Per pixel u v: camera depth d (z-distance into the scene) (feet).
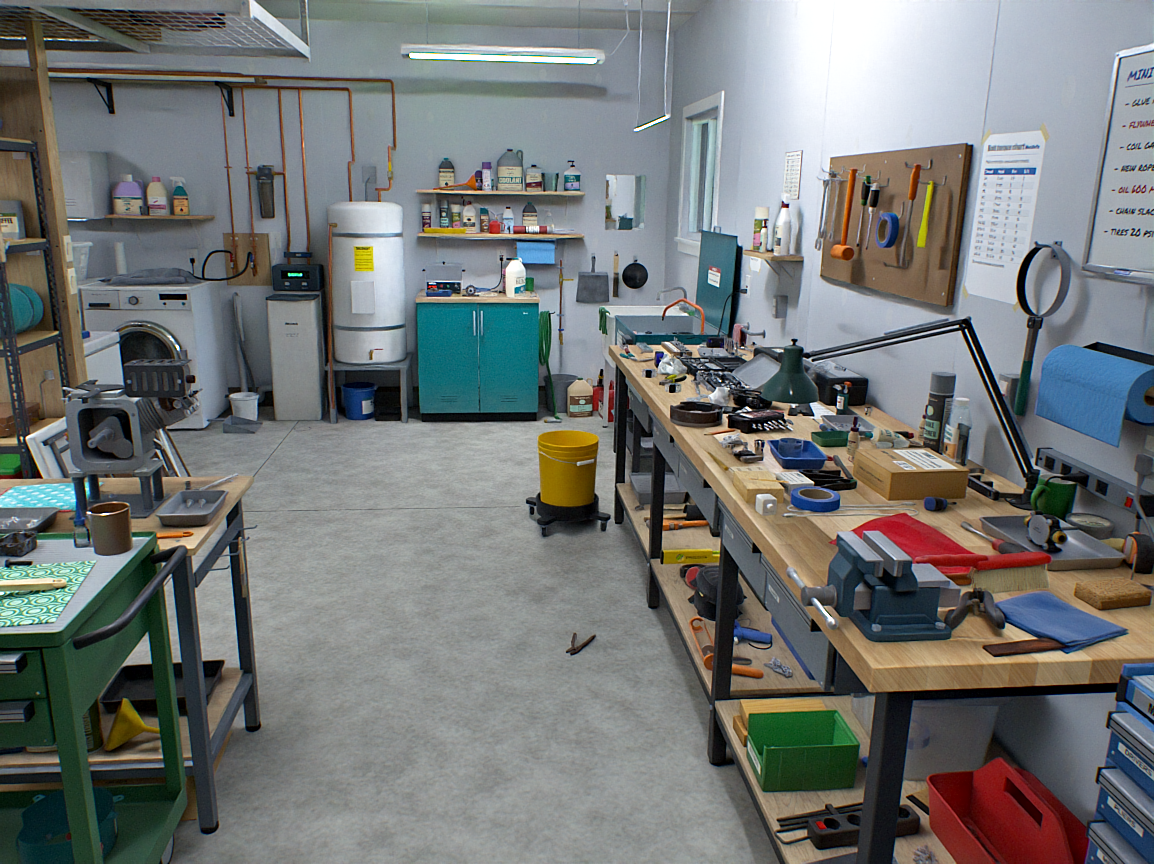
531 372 20.810
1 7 11.800
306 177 21.094
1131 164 6.167
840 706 8.224
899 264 9.536
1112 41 6.392
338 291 20.291
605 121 21.401
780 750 6.914
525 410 21.037
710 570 10.043
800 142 12.711
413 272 21.896
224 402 21.546
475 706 9.429
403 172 21.270
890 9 9.865
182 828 7.565
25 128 12.853
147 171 20.729
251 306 21.744
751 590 10.519
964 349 8.411
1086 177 6.683
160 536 6.902
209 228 21.186
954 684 4.603
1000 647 4.708
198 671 7.122
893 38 9.800
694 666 9.170
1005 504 6.996
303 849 7.345
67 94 20.158
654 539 11.452
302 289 21.031
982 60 8.051
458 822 7.687
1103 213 6.451
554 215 21.859
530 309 20.430
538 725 9.109
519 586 12.329
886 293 10.034
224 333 21.850
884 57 10.024
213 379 20.696
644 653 10.575
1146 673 4.184
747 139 15.264
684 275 20.194
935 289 8.778
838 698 8.355
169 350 19.312
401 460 18.038
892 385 9.909
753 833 7.609
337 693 9.634
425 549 13.558
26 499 7.669
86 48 14.463
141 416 7.304
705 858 7.313
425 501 15.665
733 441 8.514
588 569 12.924
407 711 9.320
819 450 7.998
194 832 7.520
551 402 22.137
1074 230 6.825
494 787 8.148
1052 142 7.078
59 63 19.559
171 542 6.847
